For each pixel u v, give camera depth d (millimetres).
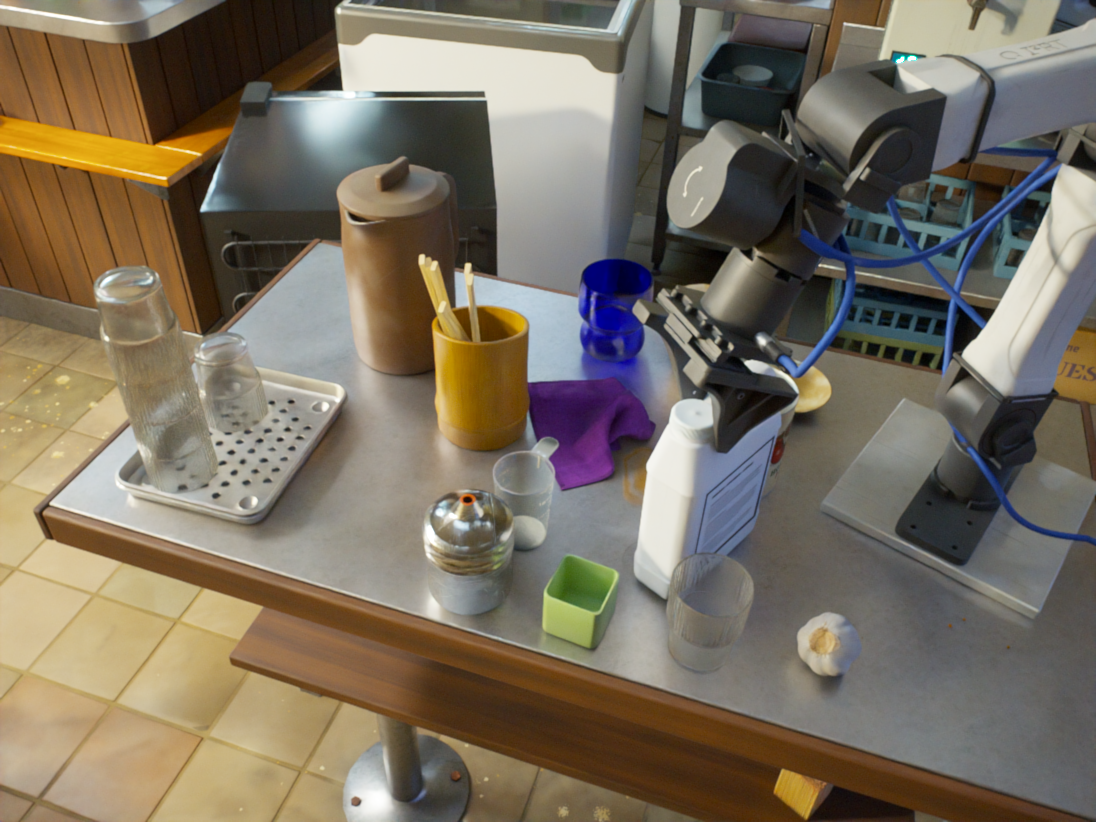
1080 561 894
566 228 2268
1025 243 2084
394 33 2045
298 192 1579
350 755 1702
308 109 1836
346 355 1099
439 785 1653
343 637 1157
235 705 1771
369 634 844
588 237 2272
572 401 1042
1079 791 717
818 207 617
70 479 933
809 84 2455
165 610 1930
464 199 1579
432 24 2016
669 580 817
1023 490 945
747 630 820
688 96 2796
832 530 914
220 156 2367
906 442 995
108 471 942
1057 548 887
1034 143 1904
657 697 768
